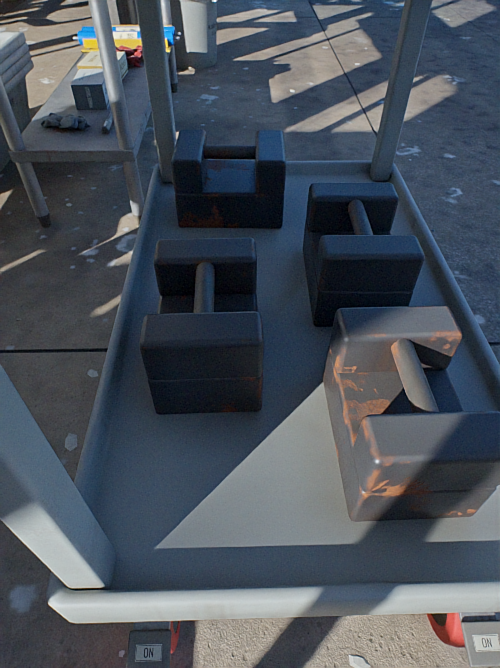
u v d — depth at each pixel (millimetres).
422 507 478
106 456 558
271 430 584
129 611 437
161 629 533
